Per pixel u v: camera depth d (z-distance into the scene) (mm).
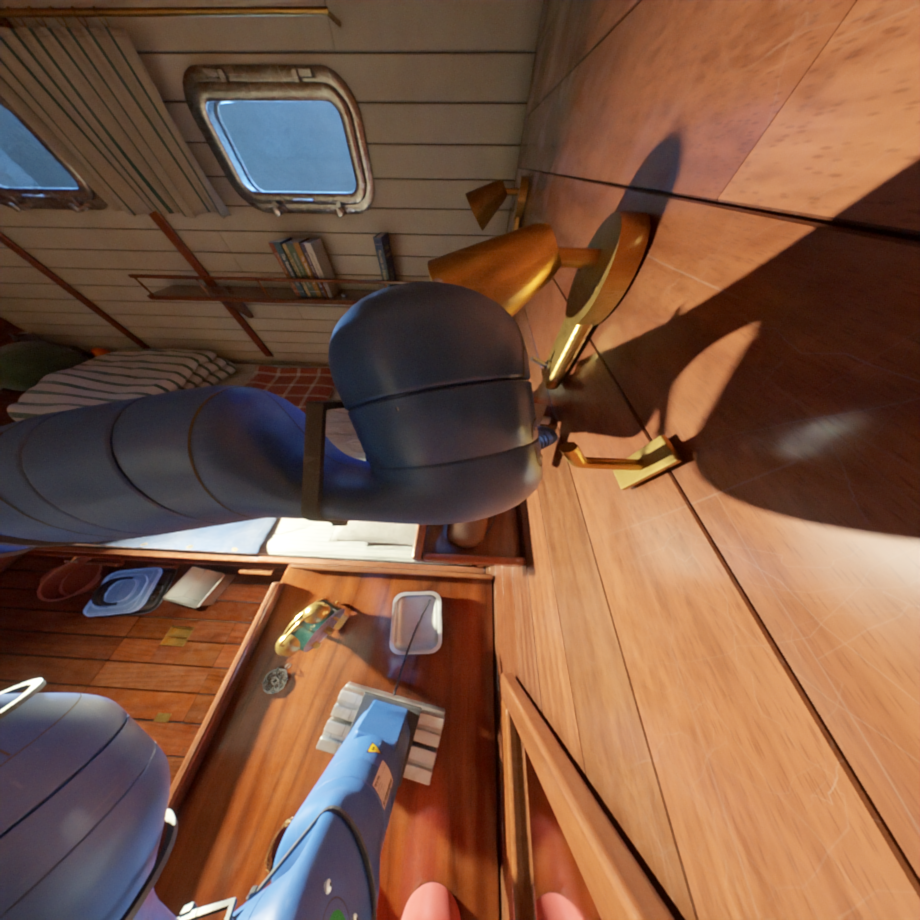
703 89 115
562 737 198
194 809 362
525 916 213
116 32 531
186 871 331
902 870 52
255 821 356
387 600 536
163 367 1139
